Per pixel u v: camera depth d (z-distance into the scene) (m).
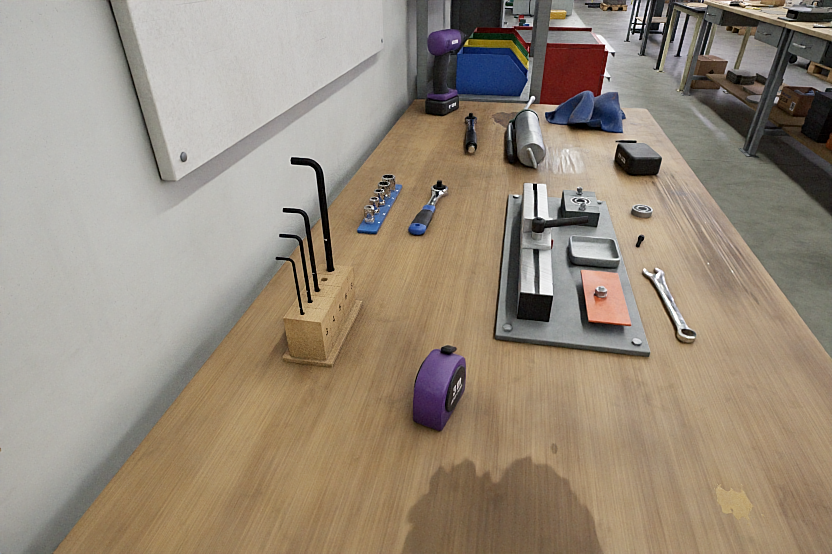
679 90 5.703
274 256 0.820
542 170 1.115
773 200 3.184
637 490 0.451
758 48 8.244
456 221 0.904
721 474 0.464
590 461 0.476
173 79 0.509
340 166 1.096
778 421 0.517
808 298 2.281
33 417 0.412
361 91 1.191
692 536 0.415
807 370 0.579
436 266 0.774
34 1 0.378
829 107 3.345
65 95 0.412
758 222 2.924
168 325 0.571
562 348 0.613
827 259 2.570
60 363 0.433
